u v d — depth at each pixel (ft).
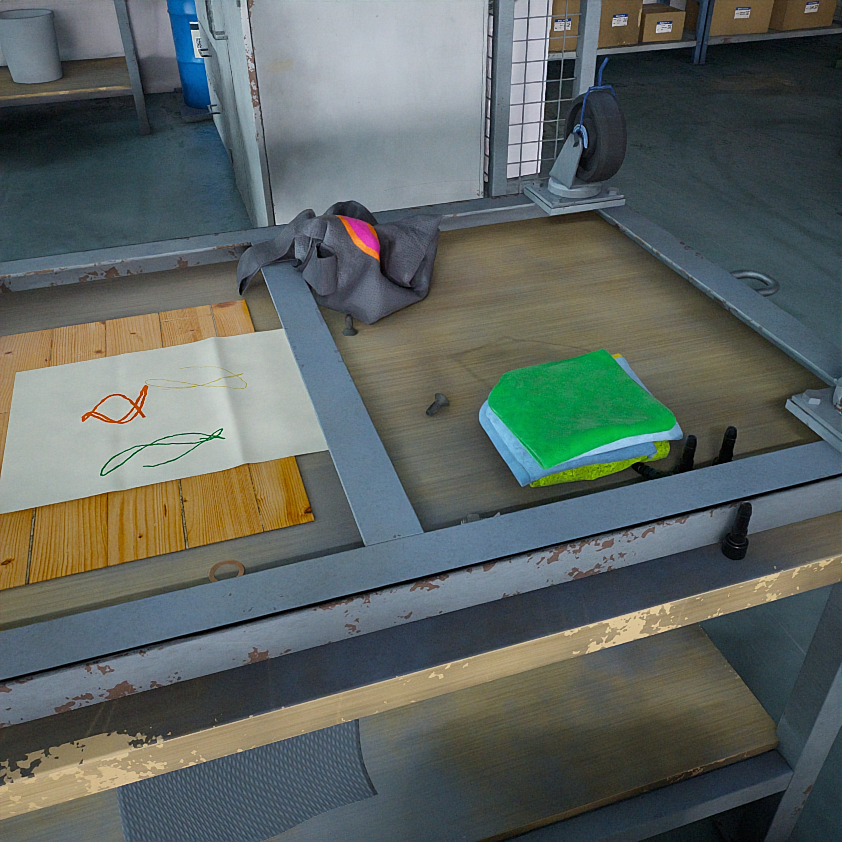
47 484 2.094
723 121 11.789
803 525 1.932
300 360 2.361
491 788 2.830
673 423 2.049
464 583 1.696
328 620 1.632
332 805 2.787
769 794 2.954
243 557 1.878
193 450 2.202
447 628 1.698
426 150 6.813
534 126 9.727
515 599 1.760
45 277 3.033
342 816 2.758
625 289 2.957
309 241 2.843
